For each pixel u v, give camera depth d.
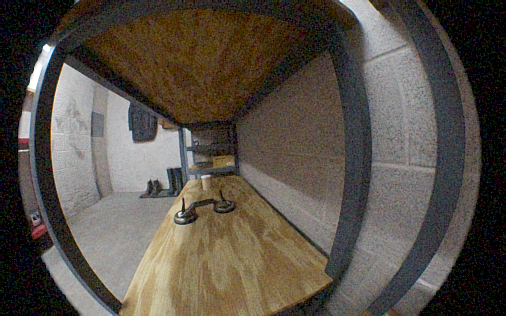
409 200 0.108
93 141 1.102
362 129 0.150
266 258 0.295
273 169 0.656
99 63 0.130
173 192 1.615
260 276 0.234
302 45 0.230
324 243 0.315
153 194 1.470
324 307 0.228
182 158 1.169
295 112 0.434
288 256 0.291
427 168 0.081
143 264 0.219
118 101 1.439
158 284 0.172
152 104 0.498
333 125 0.285
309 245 0.318
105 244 0.439
